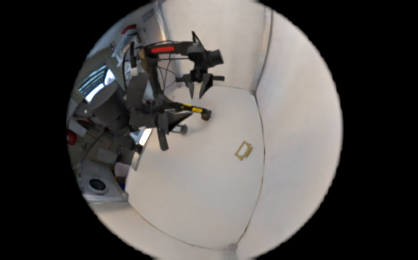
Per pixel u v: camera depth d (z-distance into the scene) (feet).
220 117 1.455
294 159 0.350
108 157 2.504
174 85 4.083
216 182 0.895
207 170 1.001
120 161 3.563
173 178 0.966
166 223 0.489
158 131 0.441
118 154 3.722
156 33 1.022
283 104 0.643
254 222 0.341
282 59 0.375
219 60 0.585
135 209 0.523
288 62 0.298
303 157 0.243
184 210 0.675
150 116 0.391
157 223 0.451
